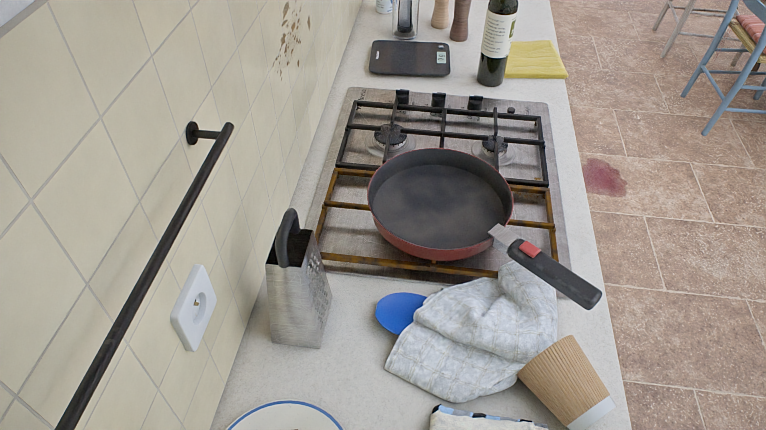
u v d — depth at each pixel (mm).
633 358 1855
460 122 1266
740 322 1964
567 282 824
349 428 766
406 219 981
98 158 445
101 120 443
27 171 368
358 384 813
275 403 769
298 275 738
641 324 1951
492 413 785
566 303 921
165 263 579
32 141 370
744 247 2217
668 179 2502
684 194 2433
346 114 1281
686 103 2936
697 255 2183
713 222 2316
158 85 528
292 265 859
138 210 514
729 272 2124
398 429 766
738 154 2637
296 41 1003
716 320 1968
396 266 942
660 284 2078
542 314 826
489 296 919
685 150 2652
